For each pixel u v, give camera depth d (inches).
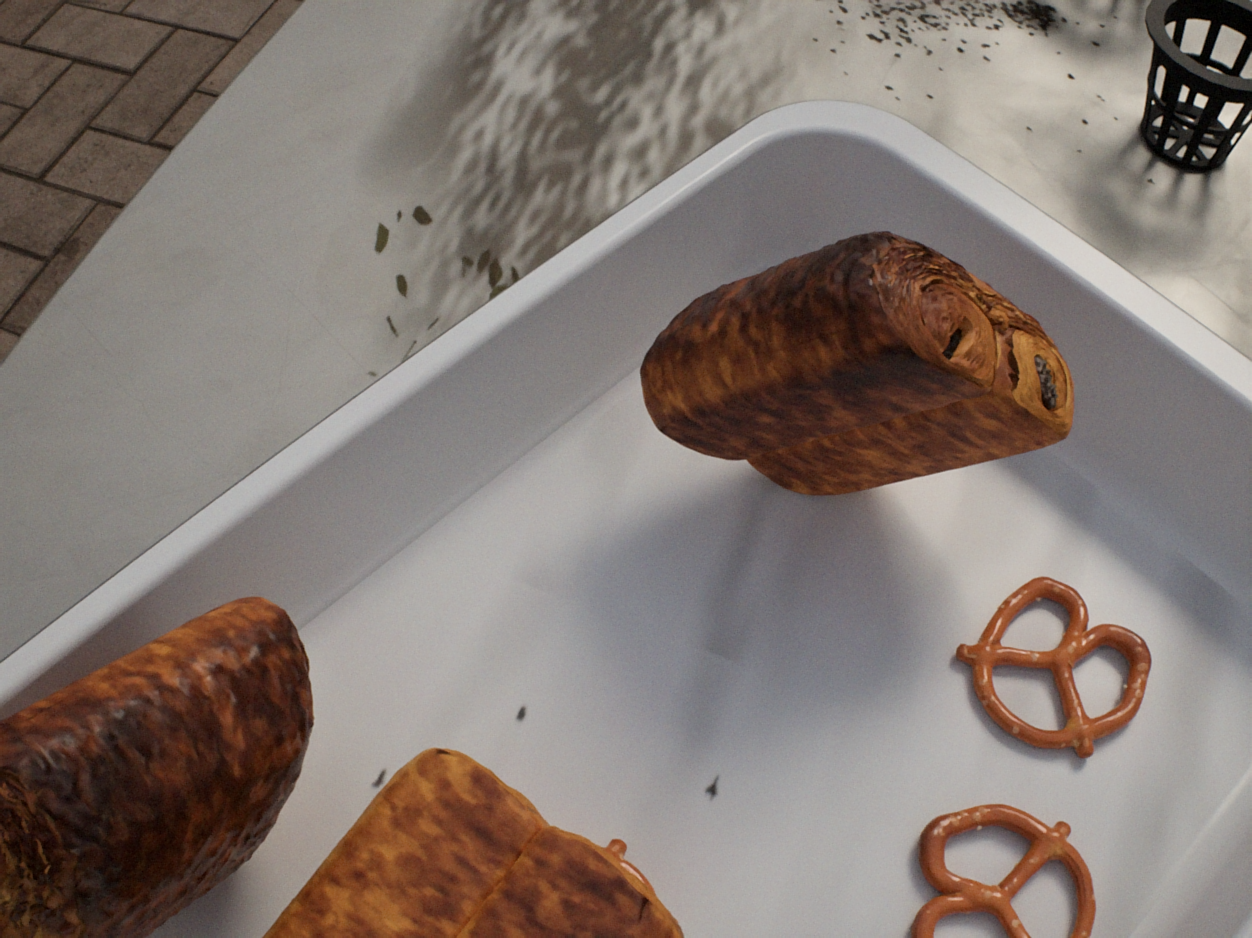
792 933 12.38
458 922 10.78
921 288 11.48
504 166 18.01
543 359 14.75
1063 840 12.60
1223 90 16.59
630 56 19.21
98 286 16.89
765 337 12.16
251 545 12.98
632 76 18.96
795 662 13.97
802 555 14.68
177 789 9.83
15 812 8.96
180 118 67.13
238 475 15.28
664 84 18.93
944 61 19.31
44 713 9.47
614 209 17.56
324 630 14.13
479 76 19.04
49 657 11.81
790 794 13.17
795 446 13.87
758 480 15.21
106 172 65.11
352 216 17.51
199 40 70.72
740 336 12.39
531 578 14.52
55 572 14.55
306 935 10.86
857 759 13.37
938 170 15.21
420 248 17.19
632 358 15.89
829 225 16.49
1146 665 13.62
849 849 12.85
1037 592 14.18
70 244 62.34
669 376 13.19
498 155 18.12
